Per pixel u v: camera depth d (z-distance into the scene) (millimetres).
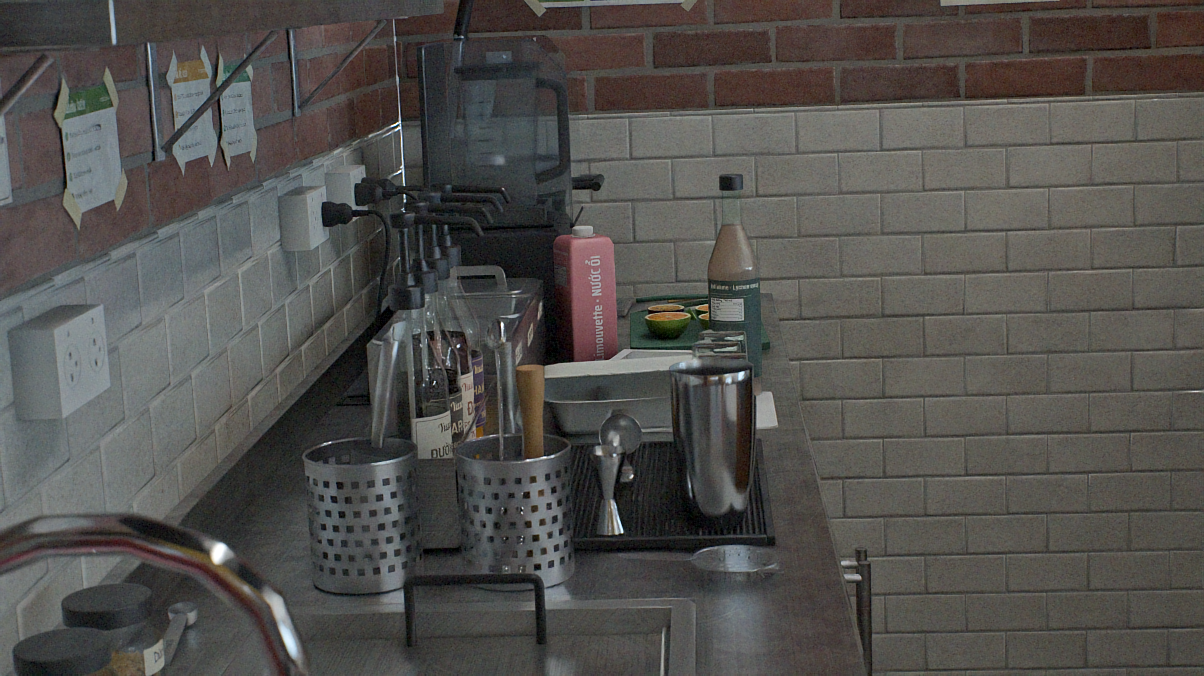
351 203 2673
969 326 3371
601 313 2725
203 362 2006
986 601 3468
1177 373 3366
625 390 2472
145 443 1786
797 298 3380
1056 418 3394
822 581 1739
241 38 2218
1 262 1437
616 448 1898
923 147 3315
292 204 2373
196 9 1283
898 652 3497
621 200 3364
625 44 3311
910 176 3325
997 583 3461
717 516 1877
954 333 3375
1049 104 3289
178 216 1926
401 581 1766
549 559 1749
